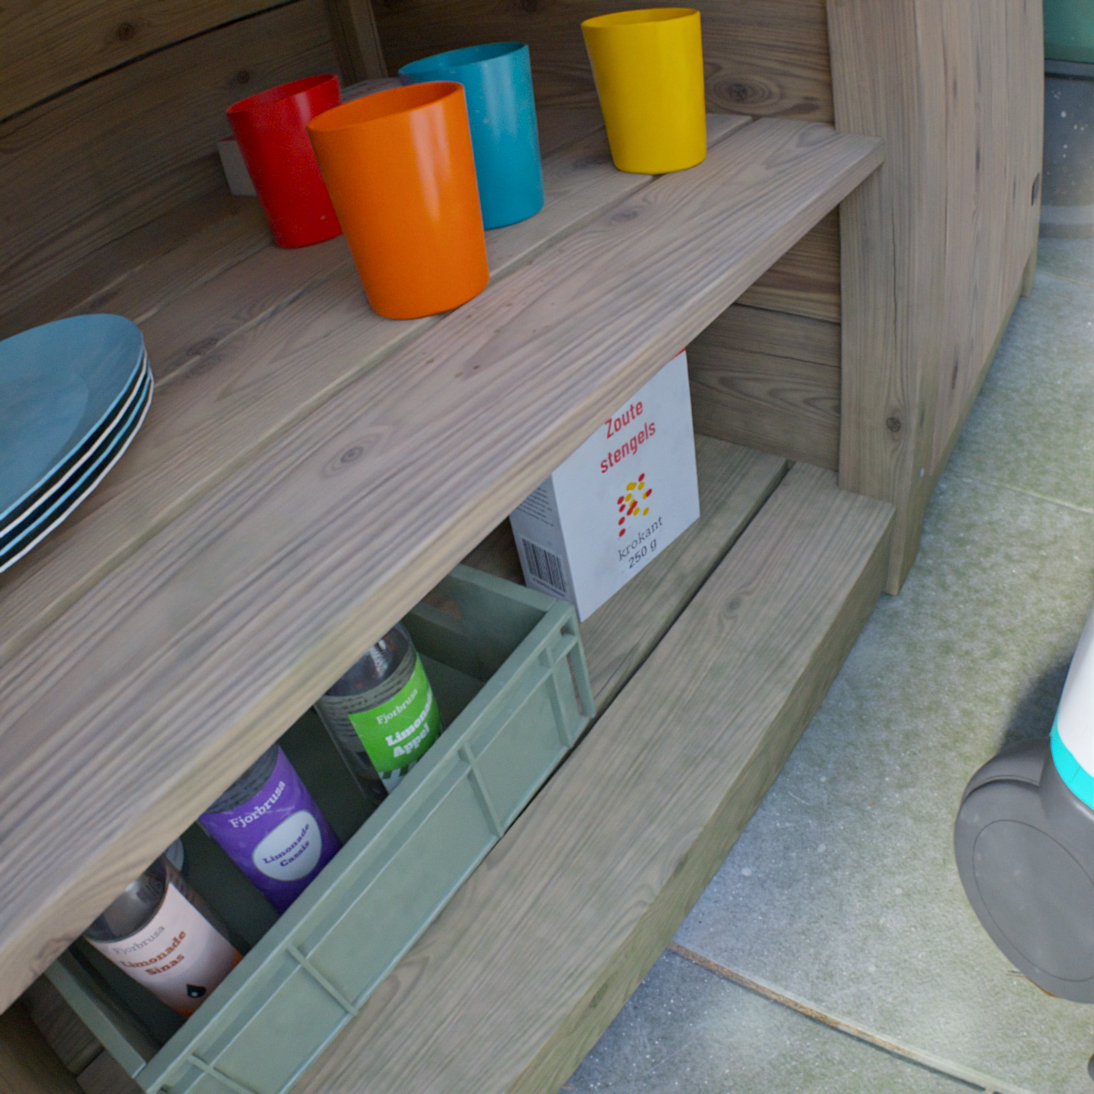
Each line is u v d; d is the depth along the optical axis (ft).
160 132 2.159
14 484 1.038
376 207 1.184
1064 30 3.488
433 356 1.210
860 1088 1.486
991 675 2.234
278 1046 1.312
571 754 1.913
